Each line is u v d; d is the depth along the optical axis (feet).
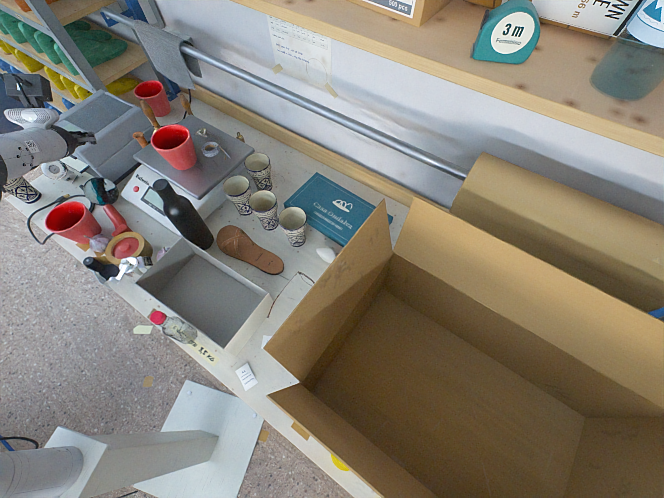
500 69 1.228
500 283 1.859
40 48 4.084
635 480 1.738
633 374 1.720
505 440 2.277
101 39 4.187
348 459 1.246
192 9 3.225
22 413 5.048
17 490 1.862
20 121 2.221
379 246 2.031
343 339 2.451
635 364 1.672
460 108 2.331
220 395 5.098
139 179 3.306
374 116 2.856
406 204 3.312
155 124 3.073
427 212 1.841
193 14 3.271
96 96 3.452
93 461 2.335
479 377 2.486
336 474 2.197
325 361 2.235
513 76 1.204
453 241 1.865
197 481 4.548
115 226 3.098
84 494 2.373
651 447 1.761
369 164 3.377
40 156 2.128
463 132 2.459
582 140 2.021
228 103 3.915
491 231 2.144
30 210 3.363
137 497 4.501
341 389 2.452
